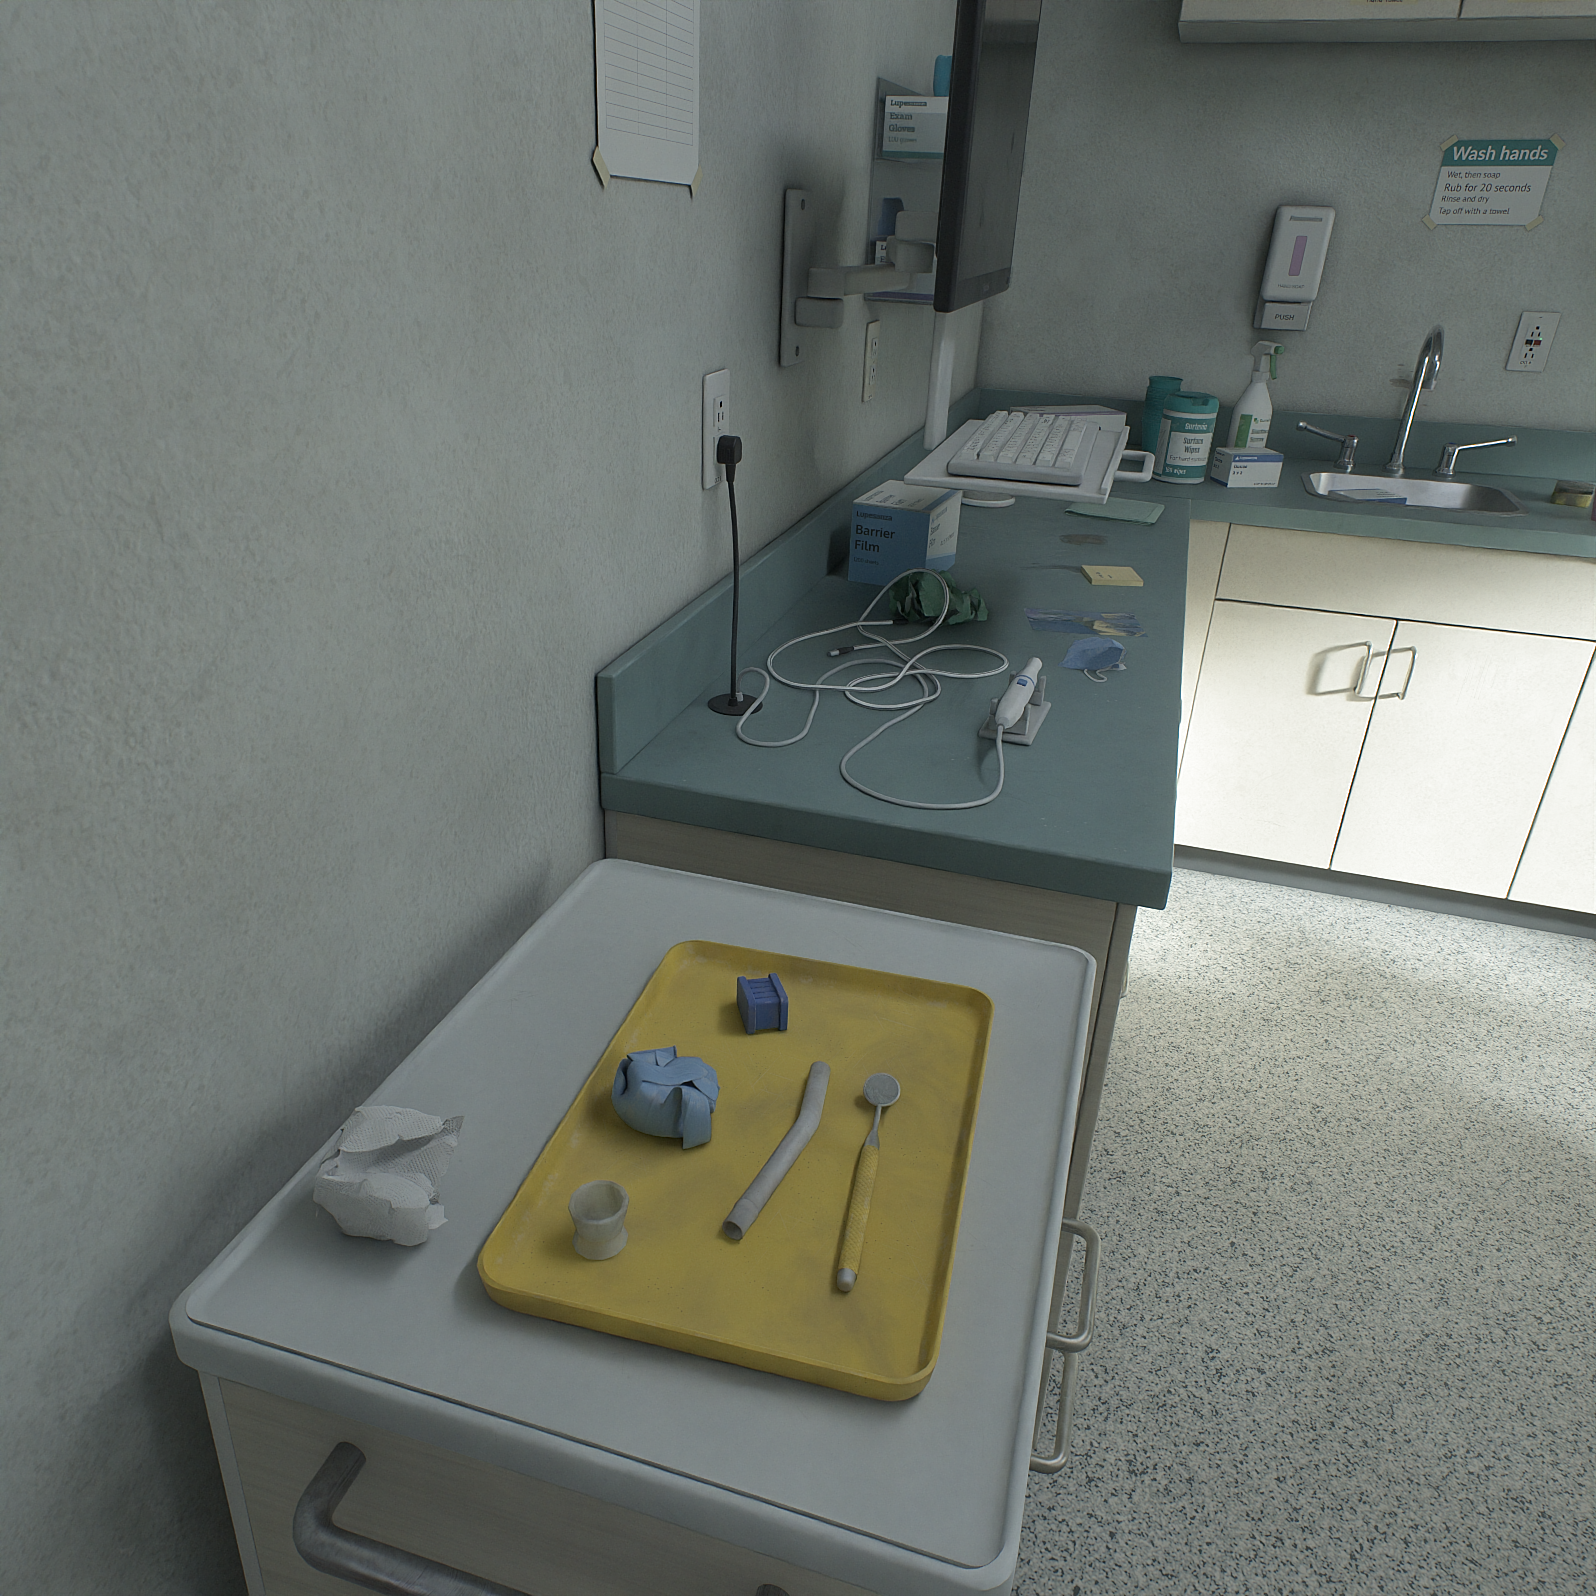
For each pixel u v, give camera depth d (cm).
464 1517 62.9
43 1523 63.9
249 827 69.4
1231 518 236.3
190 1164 69.6
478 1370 60.8
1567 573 226.0
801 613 161.7
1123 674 145.5
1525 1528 143.5
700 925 98.1
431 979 91.8
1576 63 239.9
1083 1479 145.6
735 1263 66.8
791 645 149.9
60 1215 61.2
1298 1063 218.3
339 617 74.1
